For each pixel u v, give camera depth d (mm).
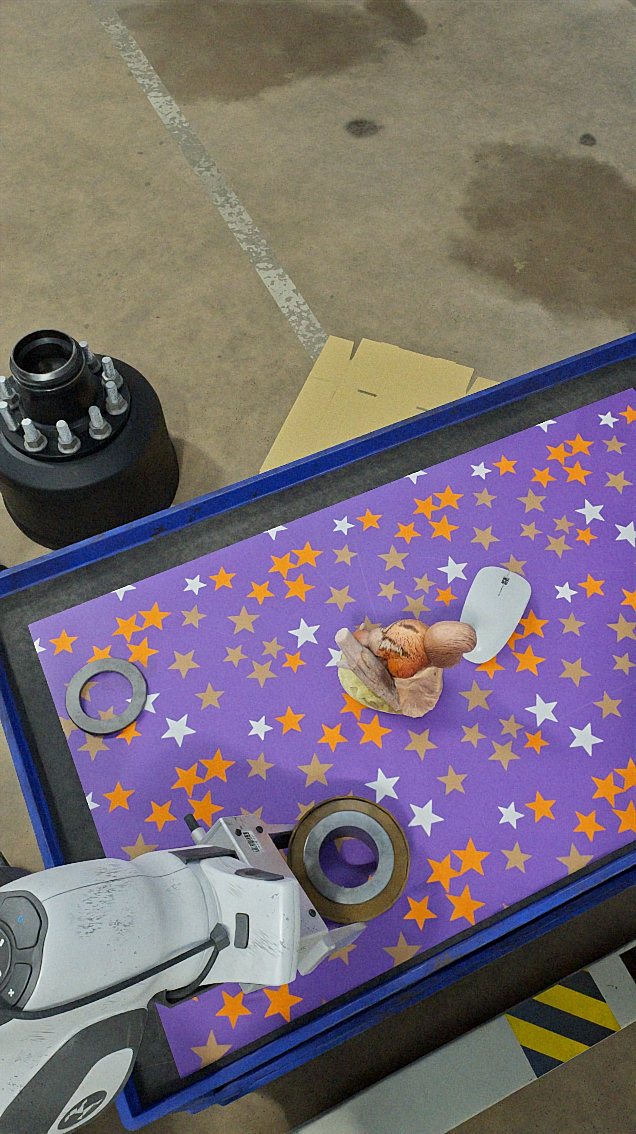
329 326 2338
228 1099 1250
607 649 870
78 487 1793
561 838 777
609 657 865
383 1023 1502
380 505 958
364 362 2269
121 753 817
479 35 3043
